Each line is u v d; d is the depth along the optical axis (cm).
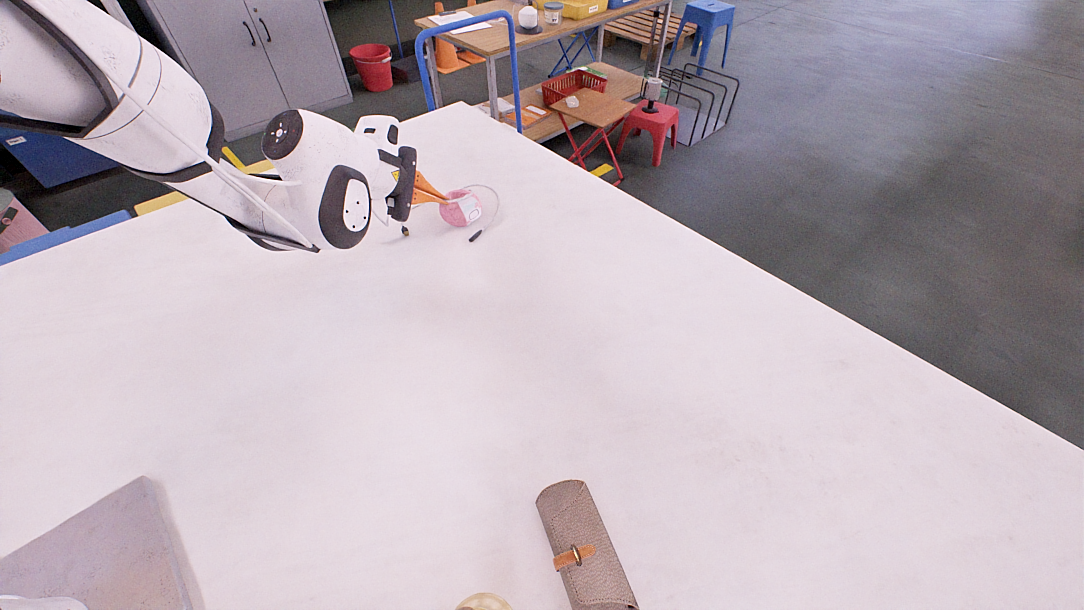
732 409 66.5
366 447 61.9
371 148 64.0
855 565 52.8
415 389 68.2
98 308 78.4
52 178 237.1
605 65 324.1
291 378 69.2
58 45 31.9
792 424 65.0
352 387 68.3
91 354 71.8
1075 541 54.8
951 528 55.7
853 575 52.1
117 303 79.2
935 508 57.3
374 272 85.3
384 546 53.6
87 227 130.3
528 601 50.0
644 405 66.8
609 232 94.3
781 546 54.1
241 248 89.5
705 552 53.6
